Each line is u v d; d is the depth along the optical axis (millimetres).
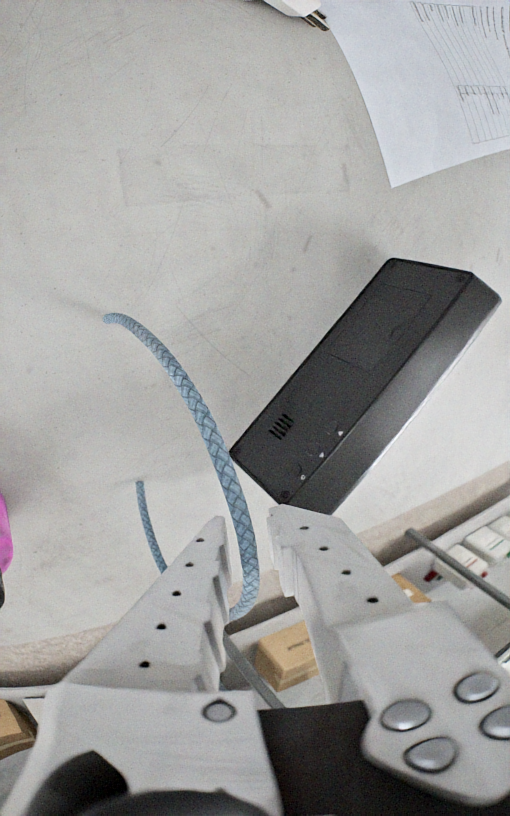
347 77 171
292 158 180
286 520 104
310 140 180
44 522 199
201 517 251
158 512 233
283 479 204
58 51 109
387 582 76
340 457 195
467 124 218
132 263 169
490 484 2467
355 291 233
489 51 196
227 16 129
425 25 167
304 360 235
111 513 218
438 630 52
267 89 159
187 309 190
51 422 181
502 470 2473
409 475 349
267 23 138
